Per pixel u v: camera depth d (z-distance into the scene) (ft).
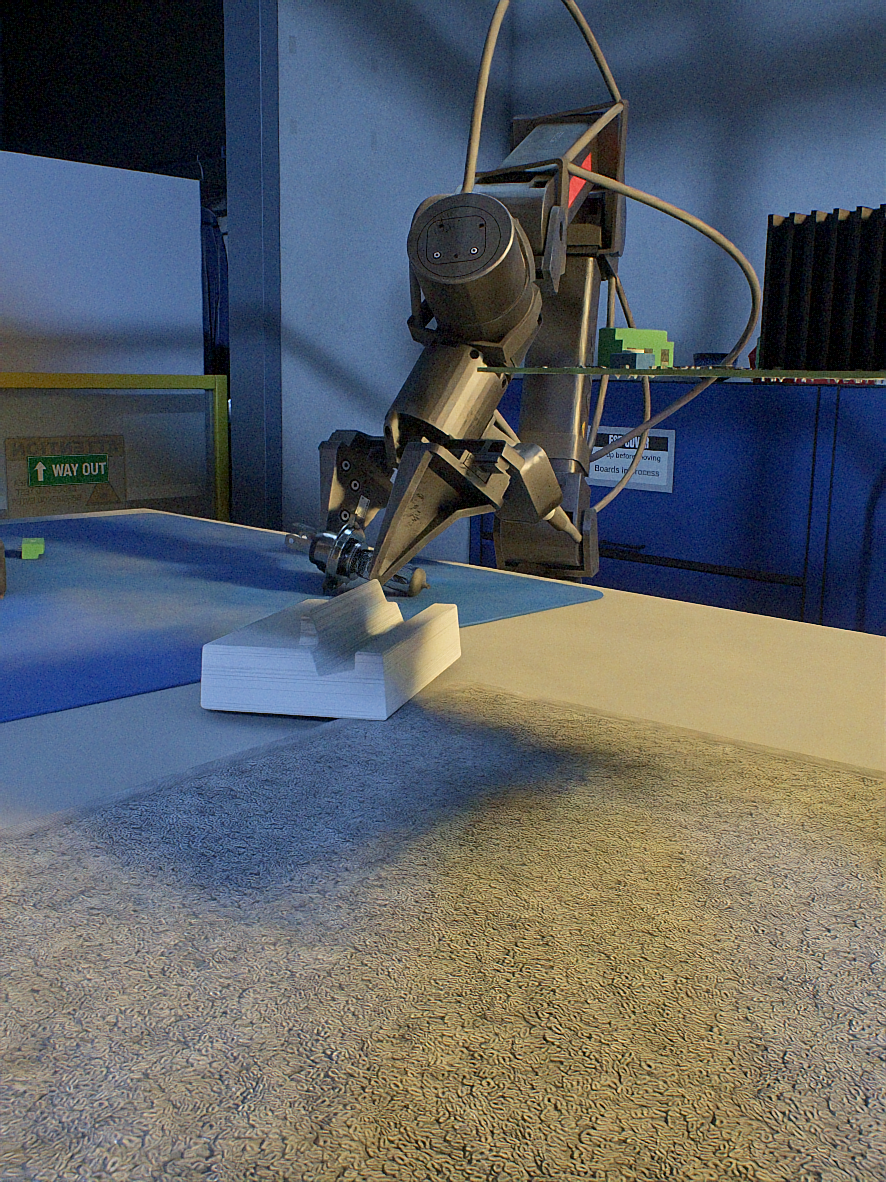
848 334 0.943
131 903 0.901
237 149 8.978
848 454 7.160
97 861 0.977
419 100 9.882
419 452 2.090
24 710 1.428
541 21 10.326
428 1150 0.616
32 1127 0.634
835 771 1.235
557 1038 0.723
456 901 0.914
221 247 13.735
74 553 2.647
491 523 9.072
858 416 7.187
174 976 0.794
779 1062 0.702
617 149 2.999
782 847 1.031
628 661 1.755
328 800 1.126
